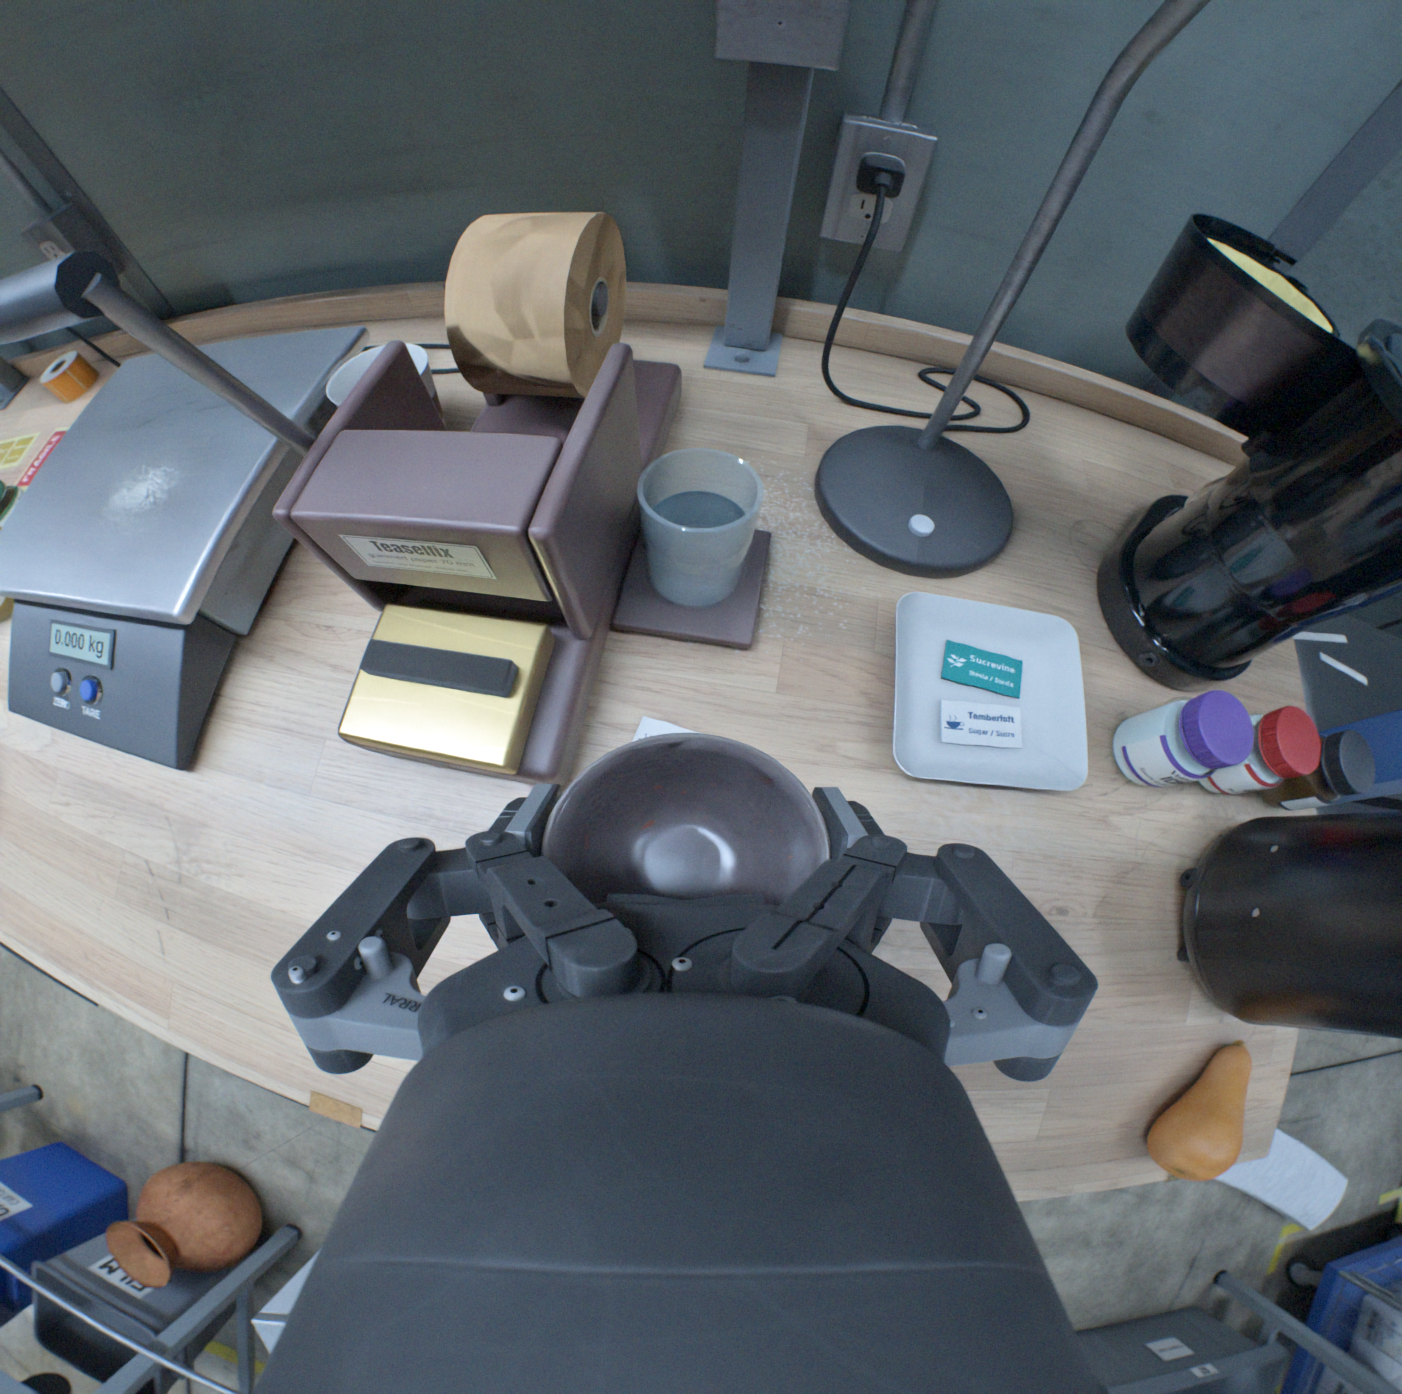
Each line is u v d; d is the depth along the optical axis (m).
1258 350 0.199
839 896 0.102
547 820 0.157
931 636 0.389
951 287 0.423
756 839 0.197
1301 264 0.255
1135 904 0.333
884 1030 0.053
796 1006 0.052
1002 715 0.366
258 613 0.387
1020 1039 0.078
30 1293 0.447
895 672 0.381
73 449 0.330
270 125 0.275
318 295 0.466
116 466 0.320
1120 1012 0.309
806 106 0.232
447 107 0.285
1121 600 0.373
